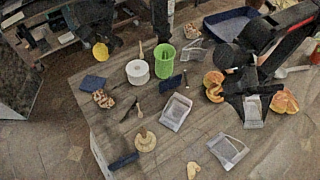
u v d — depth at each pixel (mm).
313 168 1196
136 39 2052
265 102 377
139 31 2133
